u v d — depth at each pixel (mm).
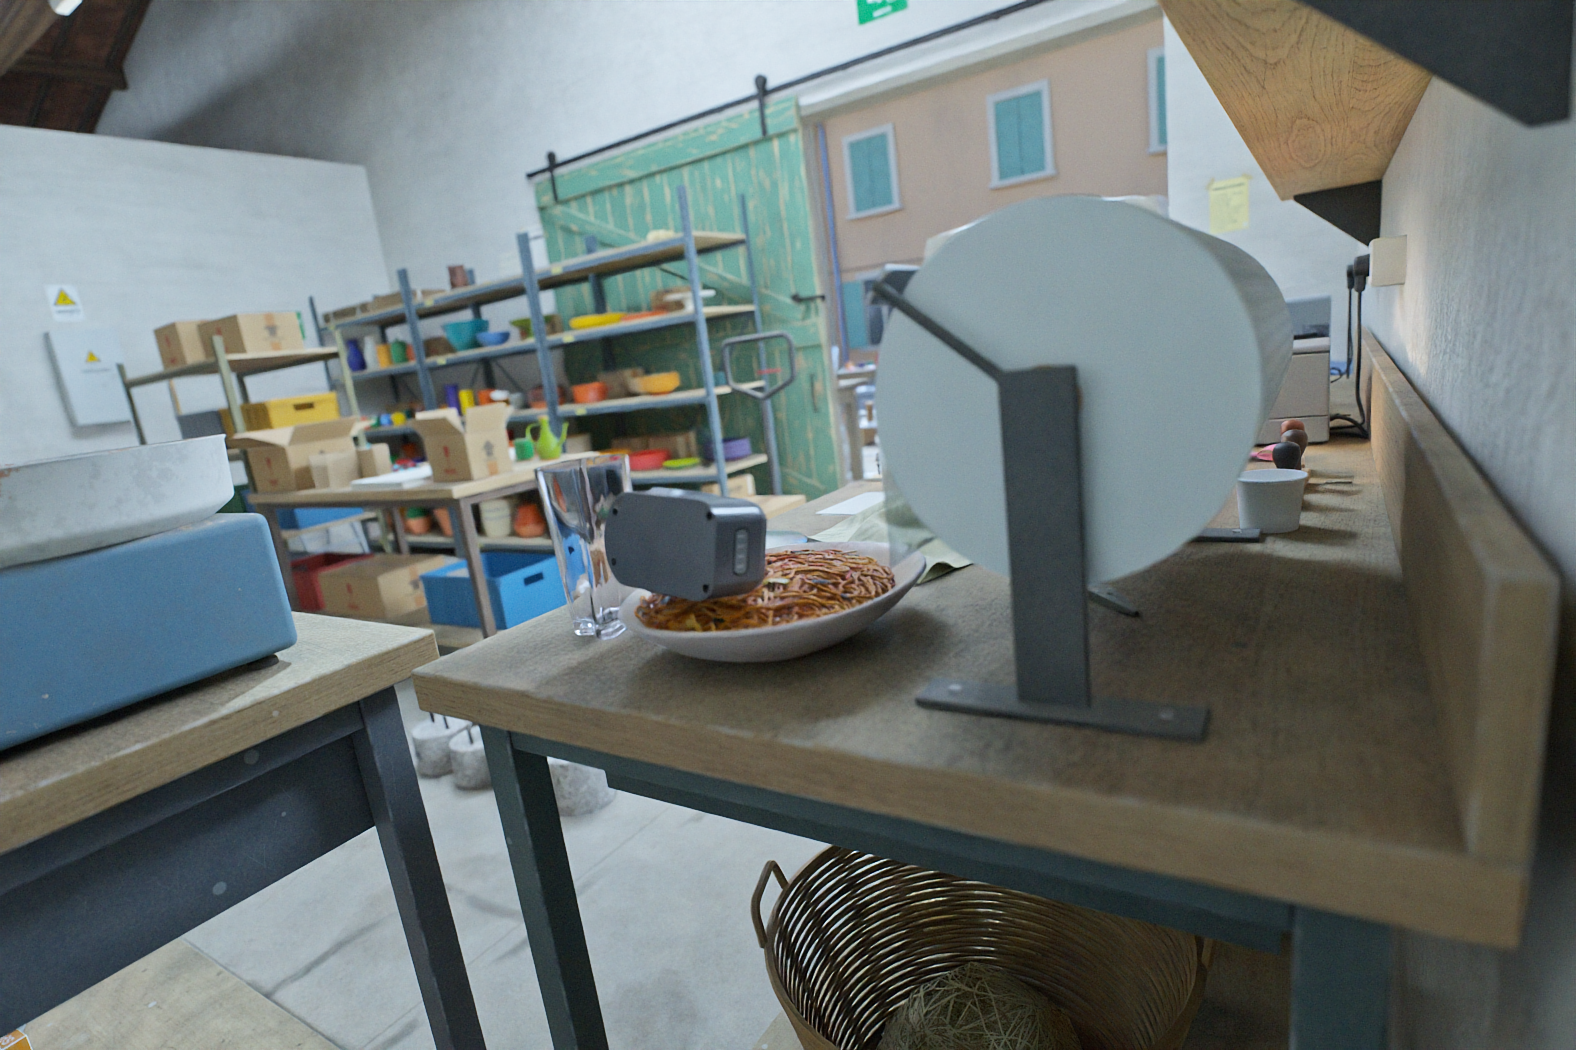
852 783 497
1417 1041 824
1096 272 442
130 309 5298
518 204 5747
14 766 638
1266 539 795
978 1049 965
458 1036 935
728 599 671
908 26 4023
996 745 475
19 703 642
